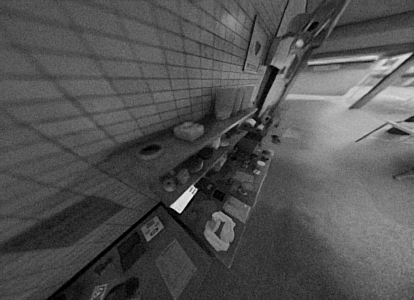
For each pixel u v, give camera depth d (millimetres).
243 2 465
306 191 1581
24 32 163
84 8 191
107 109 286
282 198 1495
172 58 351
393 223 1210
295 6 942
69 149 267
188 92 476
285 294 825
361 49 4592
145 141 424
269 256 1005
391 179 1733
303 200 1464
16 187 231
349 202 1426
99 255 553
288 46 1443
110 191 417
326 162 2122
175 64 368
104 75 250
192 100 521
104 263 518
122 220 558
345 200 1451
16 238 269
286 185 1678
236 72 715
